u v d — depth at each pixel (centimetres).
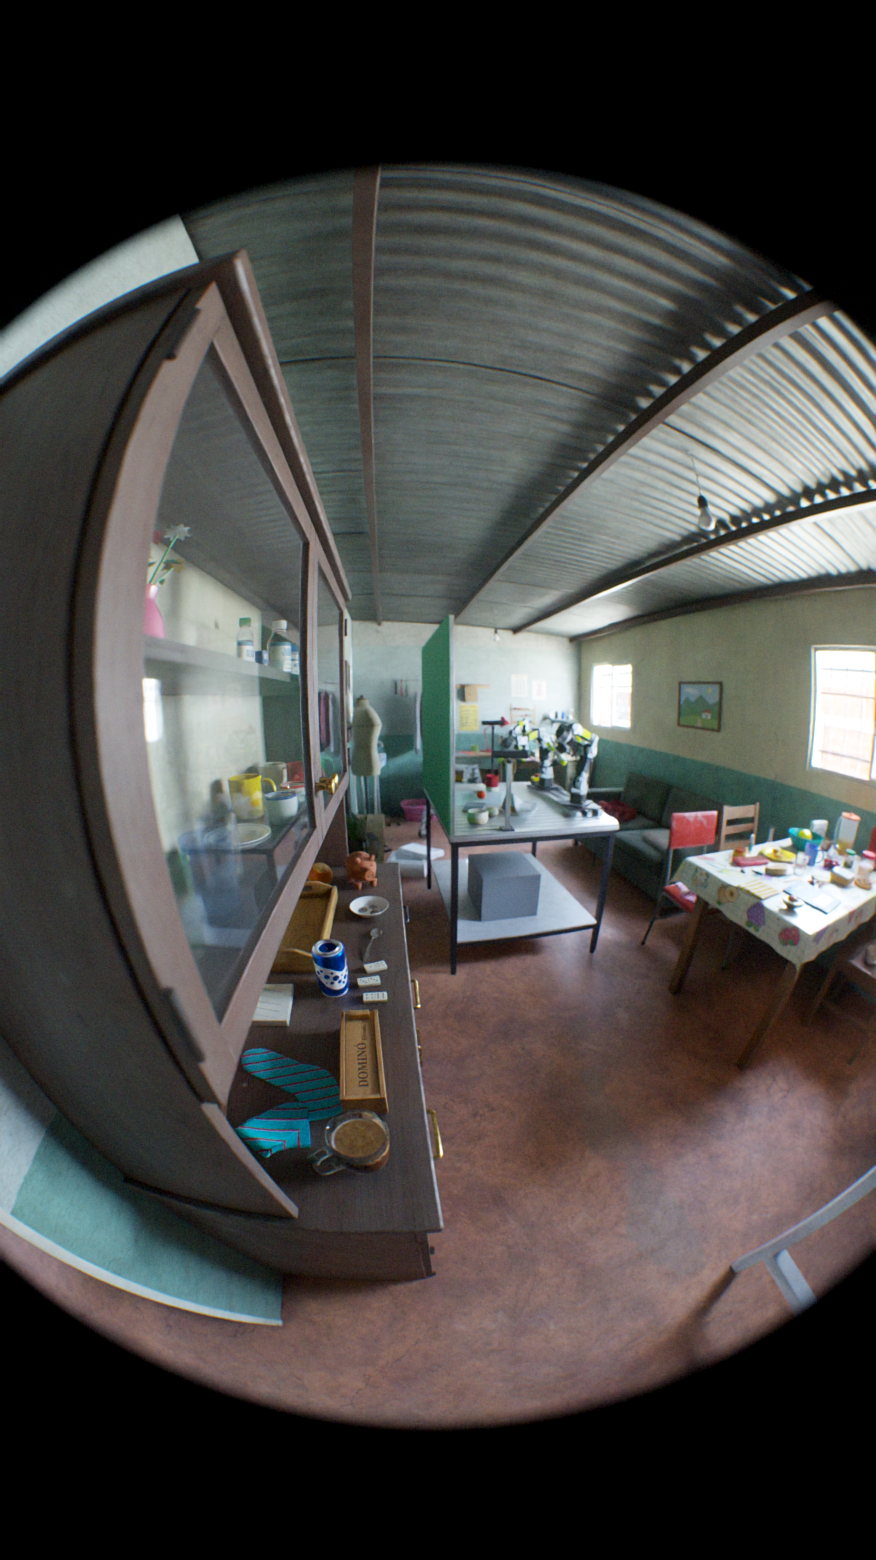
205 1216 26.5
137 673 16.3
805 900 101.7
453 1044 150.6
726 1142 74.5
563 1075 128.0
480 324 45.4
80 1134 20.5
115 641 13.9
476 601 346.5
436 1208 29.8
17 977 15.1
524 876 209.7
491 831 185.0
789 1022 118.6
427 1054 144.9
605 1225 59.3
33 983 15.4
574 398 71.3
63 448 8.3
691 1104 97.9
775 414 41.2
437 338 51.8
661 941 212.8
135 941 15.9
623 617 335.3
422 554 232.2
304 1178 32.7
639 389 58.6
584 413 78.6
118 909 15.4
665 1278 31.1
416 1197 31.5
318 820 71.9
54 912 14.6
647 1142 87.7
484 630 464.4
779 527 93.8
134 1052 17.4
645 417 67.5
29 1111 14.7
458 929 206.1
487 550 216.9
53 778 13.2
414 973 201.5
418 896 290.7
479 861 230.8
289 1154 36.3
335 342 51.7
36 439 7.1
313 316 39.4
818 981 136.2
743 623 212.2
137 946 16.0
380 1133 36.9
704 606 233.2
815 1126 58.3
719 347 27.8
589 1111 108.0
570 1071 129.5
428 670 229.4
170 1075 18.1
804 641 160.2
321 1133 40.8
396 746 486.1
